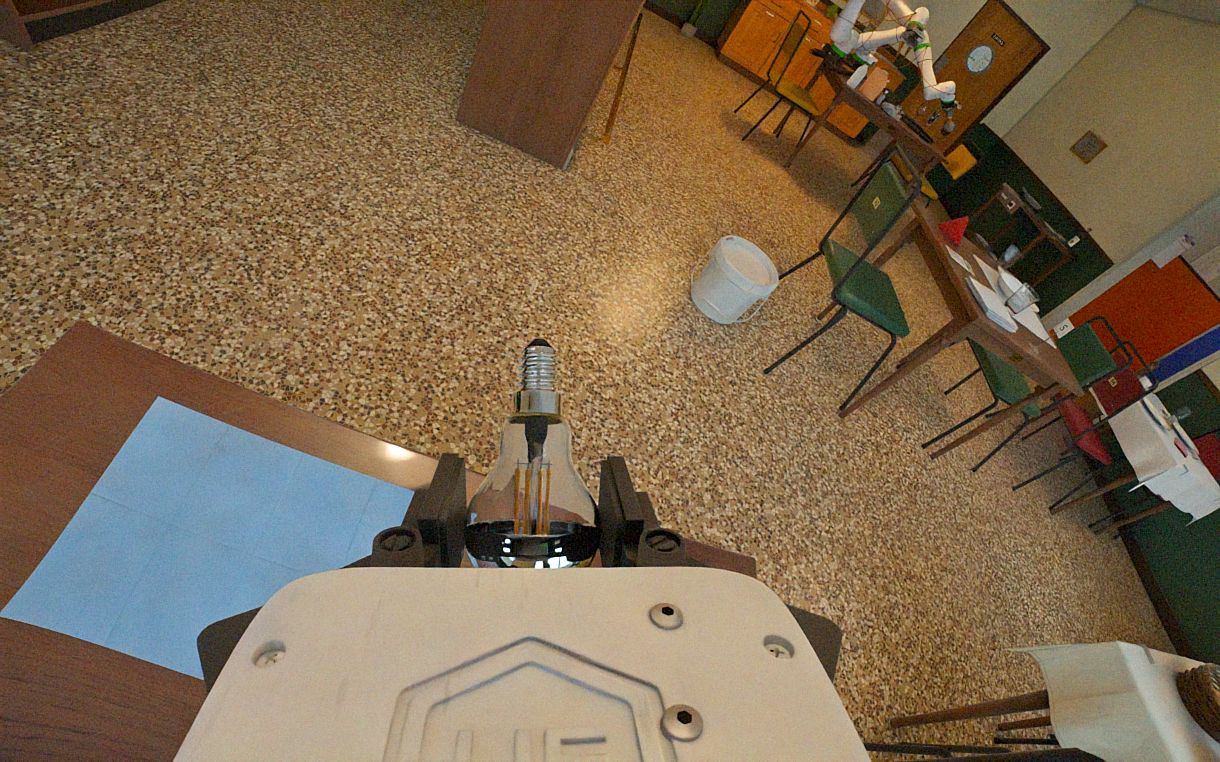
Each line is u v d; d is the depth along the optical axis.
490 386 1.506
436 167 1.973
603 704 0.068
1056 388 1.902
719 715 0.067
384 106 2.058
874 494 2.034
